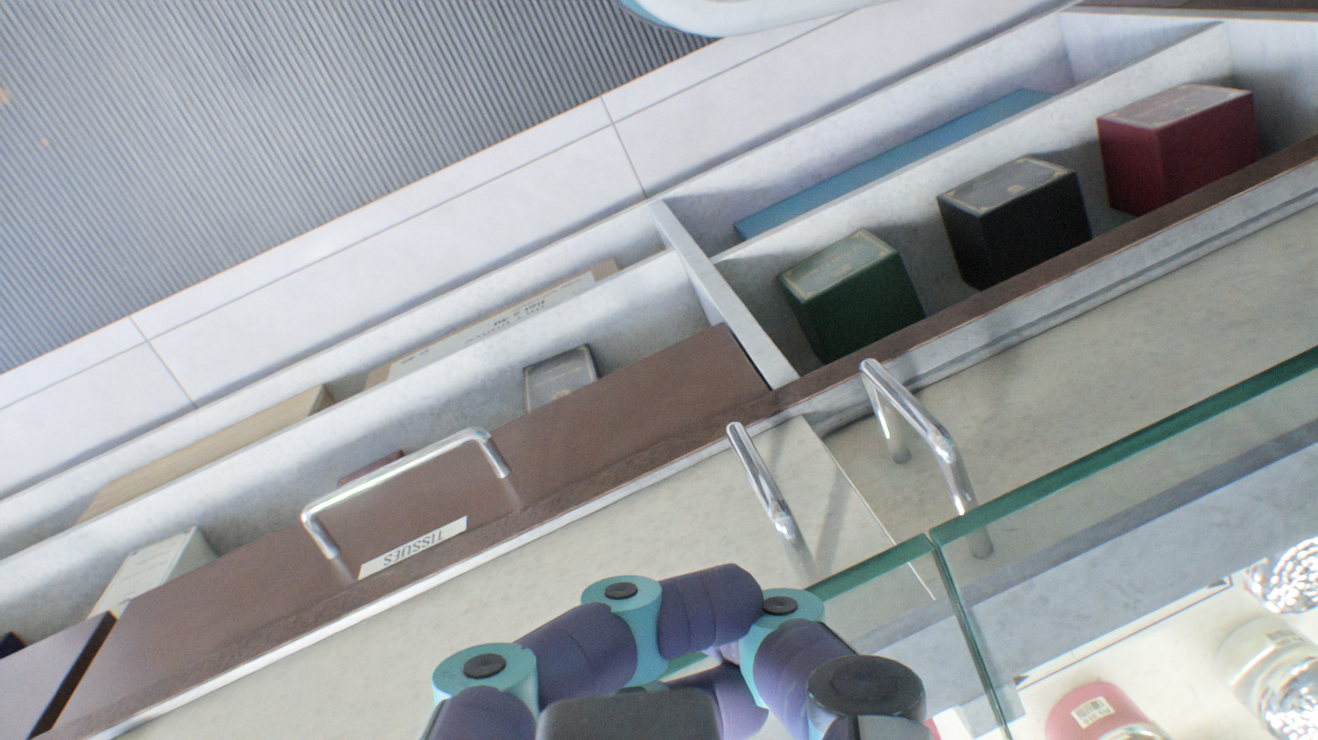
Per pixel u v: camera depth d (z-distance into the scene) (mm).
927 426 398
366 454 884
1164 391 459
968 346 544
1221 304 502
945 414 516
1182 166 752
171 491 863
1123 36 947
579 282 1013
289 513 891
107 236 1052
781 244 801
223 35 1002
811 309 739
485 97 1071
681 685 163
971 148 801
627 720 73
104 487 1041
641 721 73
